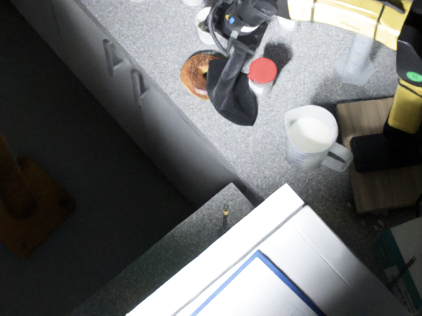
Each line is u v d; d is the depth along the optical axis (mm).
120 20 1942
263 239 1266
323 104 1884
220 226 1793
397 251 1689
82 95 2874
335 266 1237
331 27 1945
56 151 2809
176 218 2744
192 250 1776
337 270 1235
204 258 1241
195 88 1861
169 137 2291
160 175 2789
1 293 2656
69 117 2848
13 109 2854
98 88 2587
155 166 2798
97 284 2672
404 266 1679
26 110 2854
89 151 2811
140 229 2730
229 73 1779
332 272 1234
